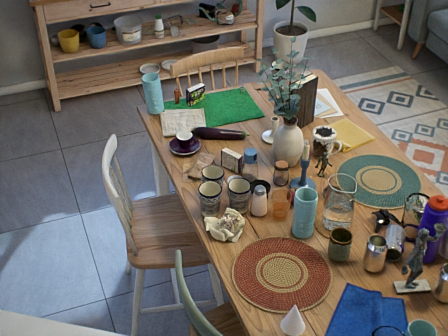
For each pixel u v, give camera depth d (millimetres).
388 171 2388
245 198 2159
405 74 4416
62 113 4049
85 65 4316
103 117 4014
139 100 4168
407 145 3772
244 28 4200
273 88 2197
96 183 3509
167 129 2601
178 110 2711
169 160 2451
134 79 4182
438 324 1847
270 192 2304
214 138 2544
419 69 4480
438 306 1898
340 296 1928
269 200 2270
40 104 4131
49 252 3101
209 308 2833
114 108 4094
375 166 2412
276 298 1917
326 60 4581
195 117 2665
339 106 2746
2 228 3232
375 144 2531
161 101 2675
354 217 2200
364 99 4166
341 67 4502
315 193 2057
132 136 3854
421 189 2307
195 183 2344
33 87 4262
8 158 3685
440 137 3835
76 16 3742
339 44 4771
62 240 3165
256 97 2803
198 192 2304
